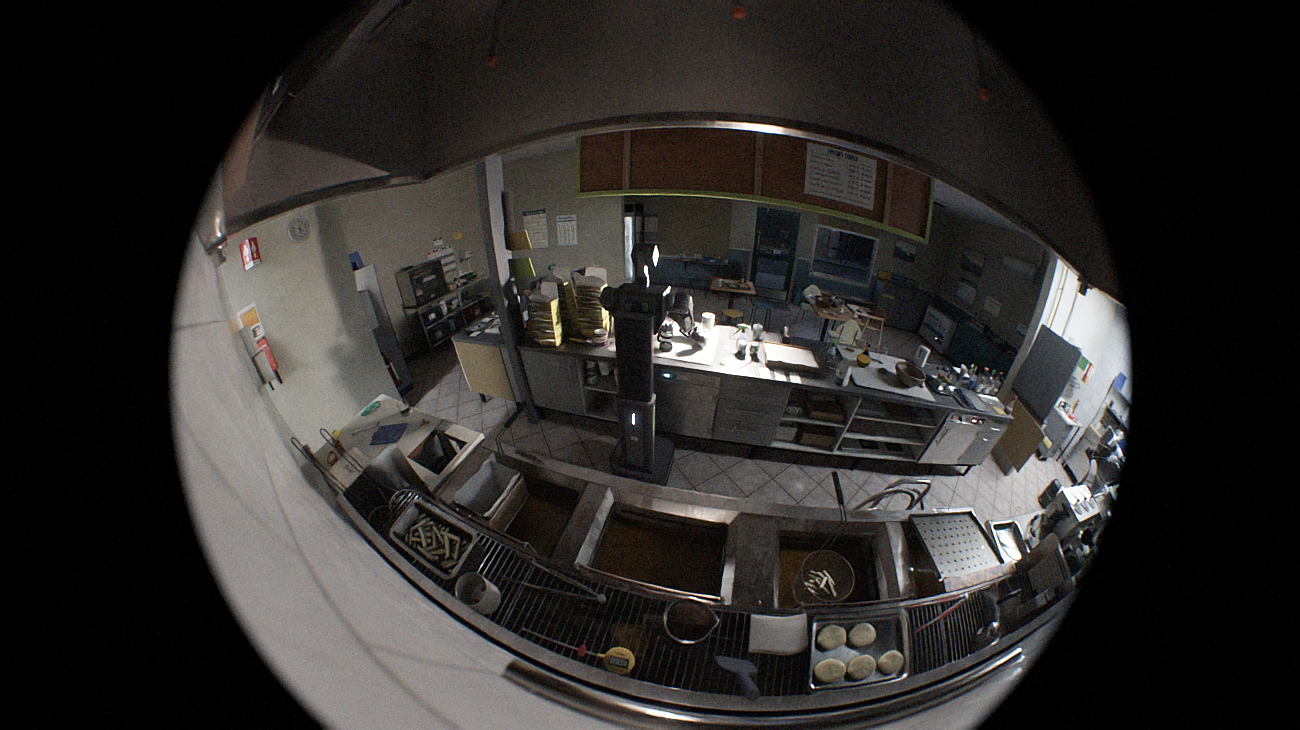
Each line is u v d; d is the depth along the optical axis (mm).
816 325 4981
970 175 343
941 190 2425
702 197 5425
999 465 1711
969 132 267
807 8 249
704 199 5439
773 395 1899
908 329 5060
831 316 3353
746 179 1242
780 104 465
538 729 84
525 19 383
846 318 3336
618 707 162
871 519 888
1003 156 234
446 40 402
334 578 106
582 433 2624
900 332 5035
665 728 140
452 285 3998
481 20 365
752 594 729
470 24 370
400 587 296
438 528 675
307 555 91
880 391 1690
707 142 1188
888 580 674
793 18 287
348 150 399
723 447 2475
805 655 446
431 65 469
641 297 1410
